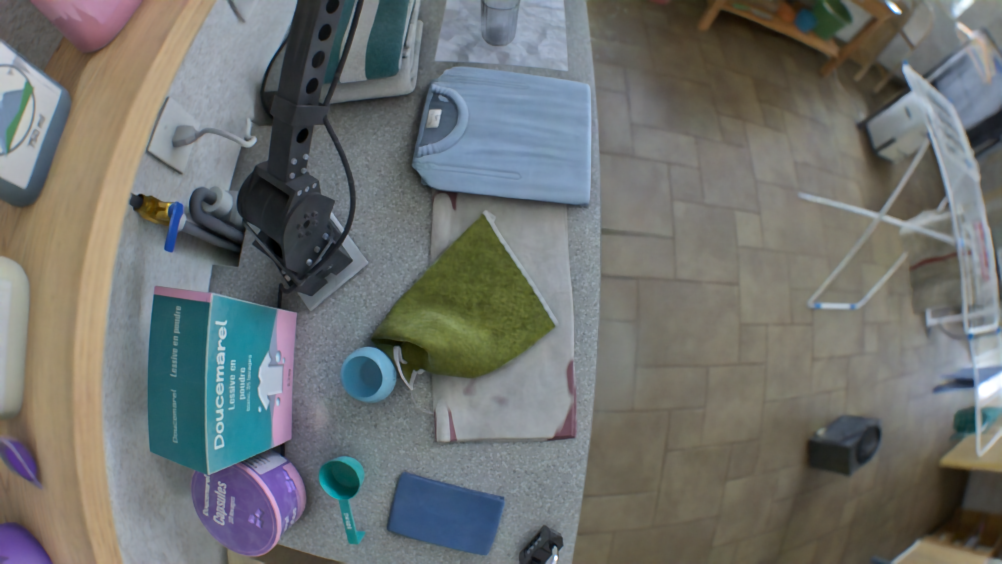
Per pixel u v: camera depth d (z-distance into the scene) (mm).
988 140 809
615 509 1263
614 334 1422
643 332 1423
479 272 556
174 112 409
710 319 1431
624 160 1583
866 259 1489
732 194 1556
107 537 110
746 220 1529
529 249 566
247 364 401
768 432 1310
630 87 1672
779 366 1377
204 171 515
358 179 592
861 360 1363
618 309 1443
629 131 1616
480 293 549
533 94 607
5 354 101
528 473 496
